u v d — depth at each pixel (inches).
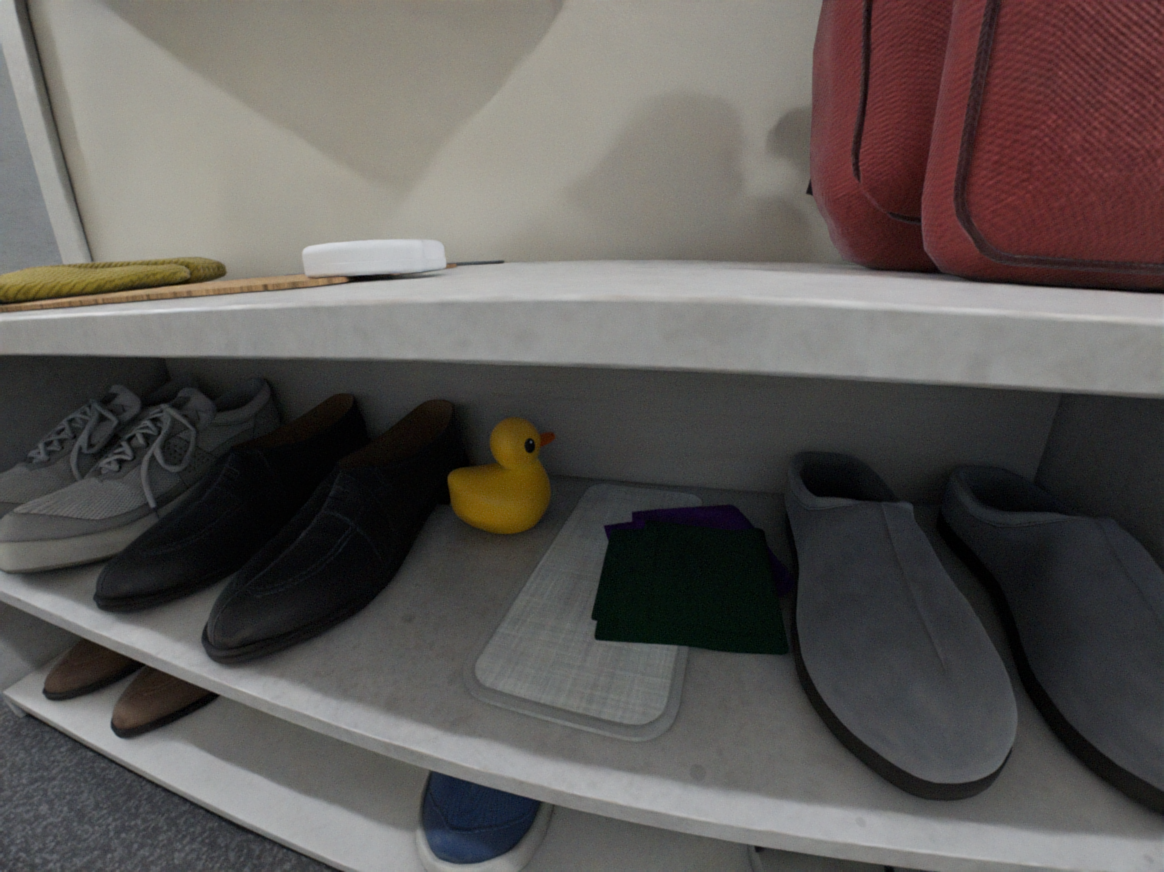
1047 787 6.87
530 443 14.92
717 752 8.12
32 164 37.64
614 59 14.41
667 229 16.02
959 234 6.02
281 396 21.65
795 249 15.29
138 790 14.53
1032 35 4.76
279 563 11.03
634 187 15.76
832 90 8.59
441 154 16.75
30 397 17.12
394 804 13.60
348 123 17.06
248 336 4.34
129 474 14.36
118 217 21.37
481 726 8.70
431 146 16.72
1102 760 6.74
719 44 13.60
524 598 12.19
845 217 8.90
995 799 6.81
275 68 16.86
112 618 10.83
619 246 16.58
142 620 10.85
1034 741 7.66
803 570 11.03
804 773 7.61
